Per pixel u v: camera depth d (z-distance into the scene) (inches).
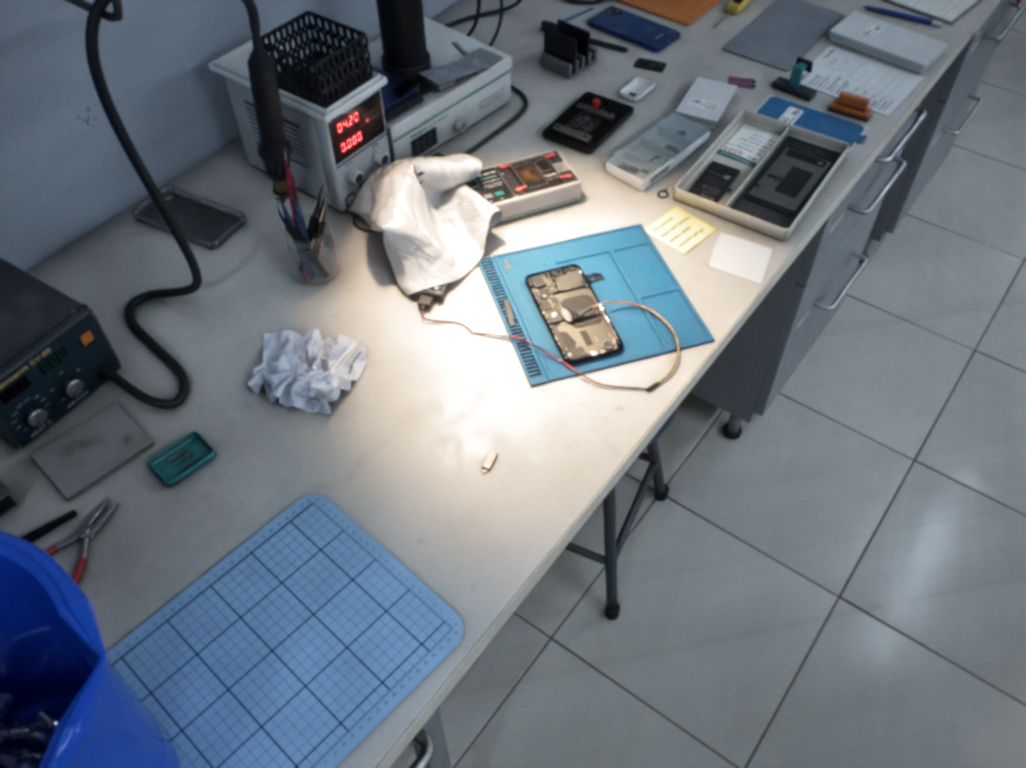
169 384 41.16
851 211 61.25
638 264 46.07
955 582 67.66
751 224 47.57
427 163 46.16
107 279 45.88
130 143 34.34
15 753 28.92
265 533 35.76
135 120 47.72
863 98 53.97
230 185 50.94
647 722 61.03
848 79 57.46
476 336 42.95
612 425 39.32
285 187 46.31
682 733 60.52
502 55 53.68
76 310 38.55
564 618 66.12
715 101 54.95
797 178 50.34
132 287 45.46
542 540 35.57
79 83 44.16
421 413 39.88
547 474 37.65
